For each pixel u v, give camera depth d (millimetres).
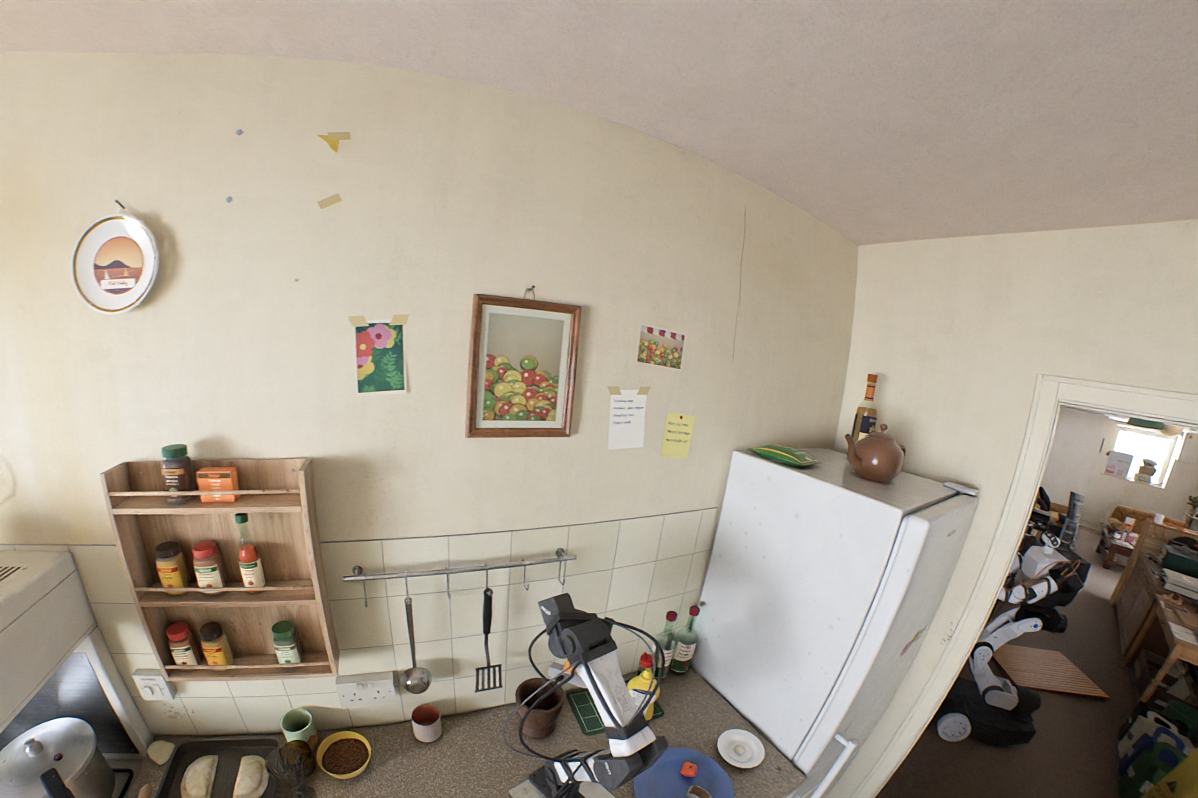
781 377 1193
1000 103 371
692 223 932
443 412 821
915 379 1095
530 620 1033
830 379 1313
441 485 857
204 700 726
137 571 573
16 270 397
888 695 955
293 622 781
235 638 731
